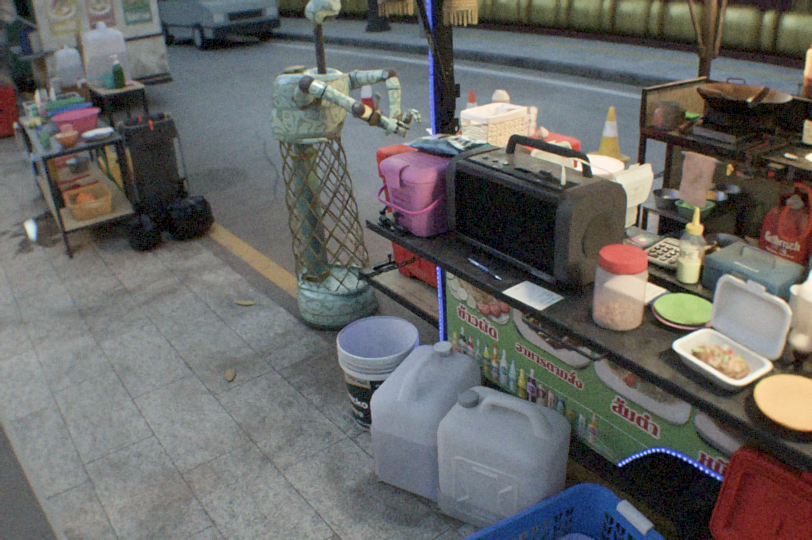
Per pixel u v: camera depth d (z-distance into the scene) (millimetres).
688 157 2489
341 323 3145
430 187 1788
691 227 1498
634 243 1749
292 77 2713
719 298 1271
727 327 1273
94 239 4382
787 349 1275
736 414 1106
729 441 1497
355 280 3231
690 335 1279
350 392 2443
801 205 2362
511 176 1570
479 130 2520
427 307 2600
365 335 2560
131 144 4079
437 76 2000
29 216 4913
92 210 4153
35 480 1470
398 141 6225
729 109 2448
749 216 2930
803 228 2365
